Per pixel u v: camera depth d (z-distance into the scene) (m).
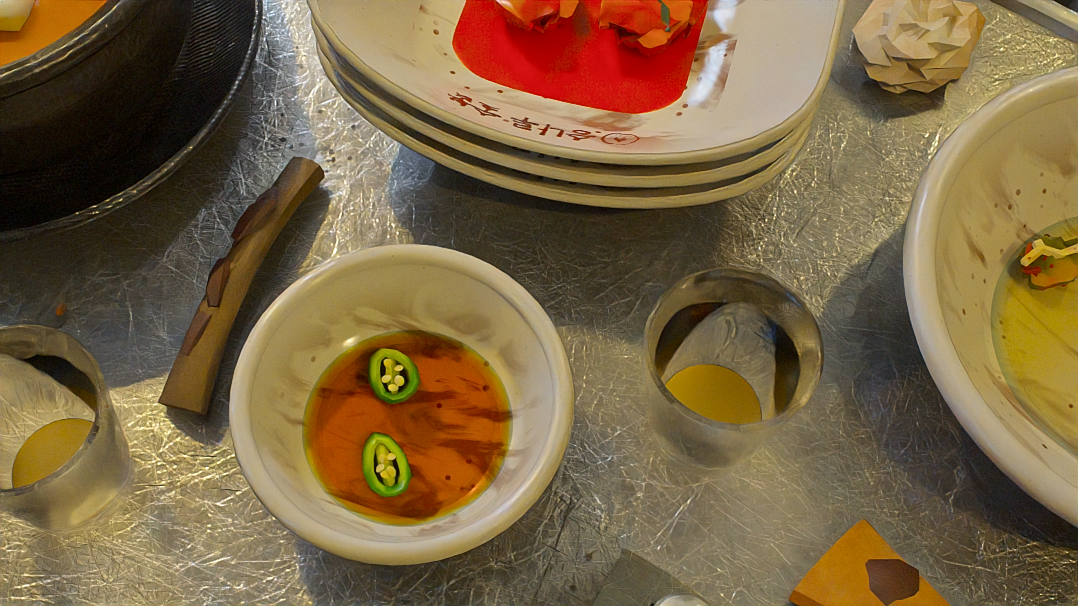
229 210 0.434
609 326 0.417
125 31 0.389
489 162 0.416
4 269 0.423
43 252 0.426
